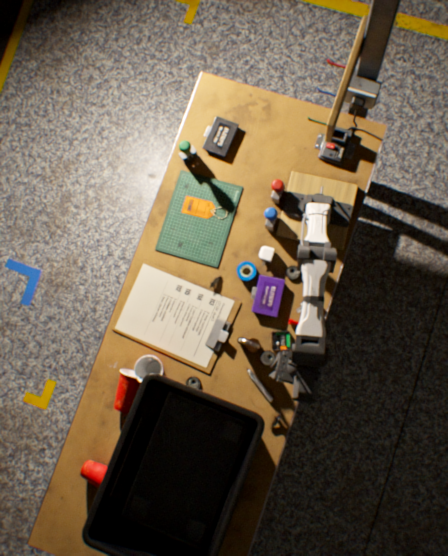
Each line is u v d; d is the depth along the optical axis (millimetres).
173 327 1948
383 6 1467
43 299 2787
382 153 2772
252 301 1947
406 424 2581
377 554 2510
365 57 1705
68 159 2884
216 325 1934
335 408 2613
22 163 2899
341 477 2567
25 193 2874
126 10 2983
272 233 1976
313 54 2873
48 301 2784
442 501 2522
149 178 2839
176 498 1864
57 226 2837
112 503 1771
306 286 1526
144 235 2008
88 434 1921
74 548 1870
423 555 2496
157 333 1949
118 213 2824
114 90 2922
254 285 1954
